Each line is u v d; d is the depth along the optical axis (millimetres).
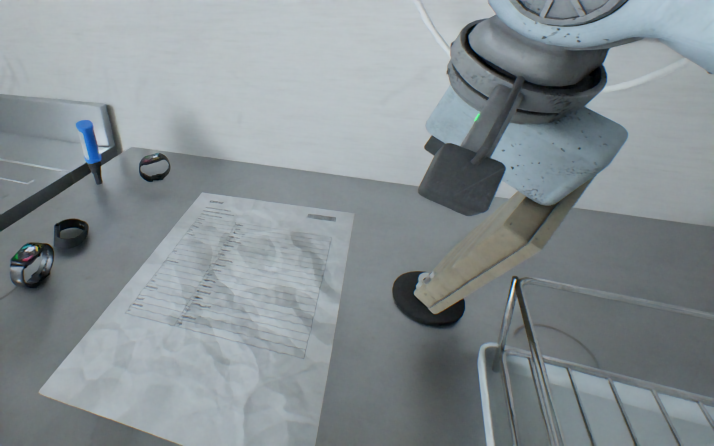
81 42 697
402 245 449
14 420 295
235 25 577
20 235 506
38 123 791
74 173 669
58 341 357
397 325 353
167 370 325
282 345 340
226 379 315
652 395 262
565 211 221
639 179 462
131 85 692
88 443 278
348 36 523
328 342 340
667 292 369
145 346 347
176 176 626
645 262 405
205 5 582
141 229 504
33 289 418
